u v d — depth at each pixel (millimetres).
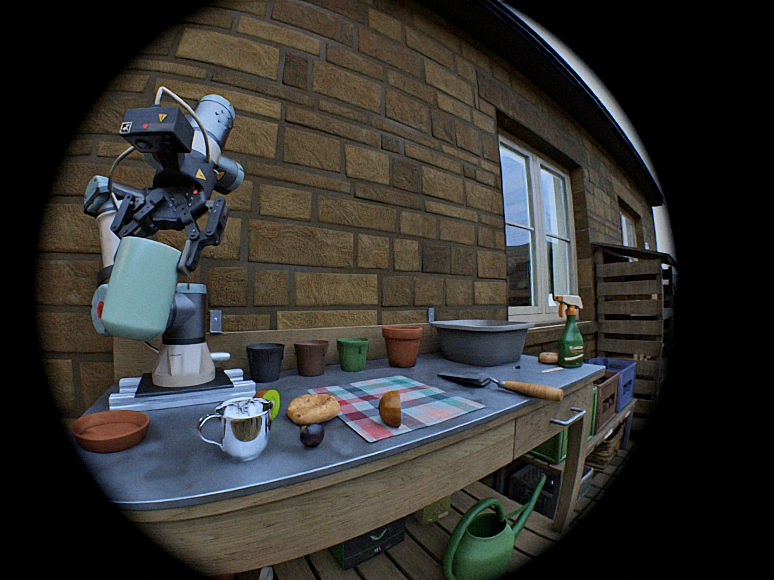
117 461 300
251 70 832
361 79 1036
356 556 737
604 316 1954
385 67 1100
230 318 789
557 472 1020
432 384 688
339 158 977
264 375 693
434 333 1126
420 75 1193
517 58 1532
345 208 981
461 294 1248
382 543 784
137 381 564
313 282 914
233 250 800
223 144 402
